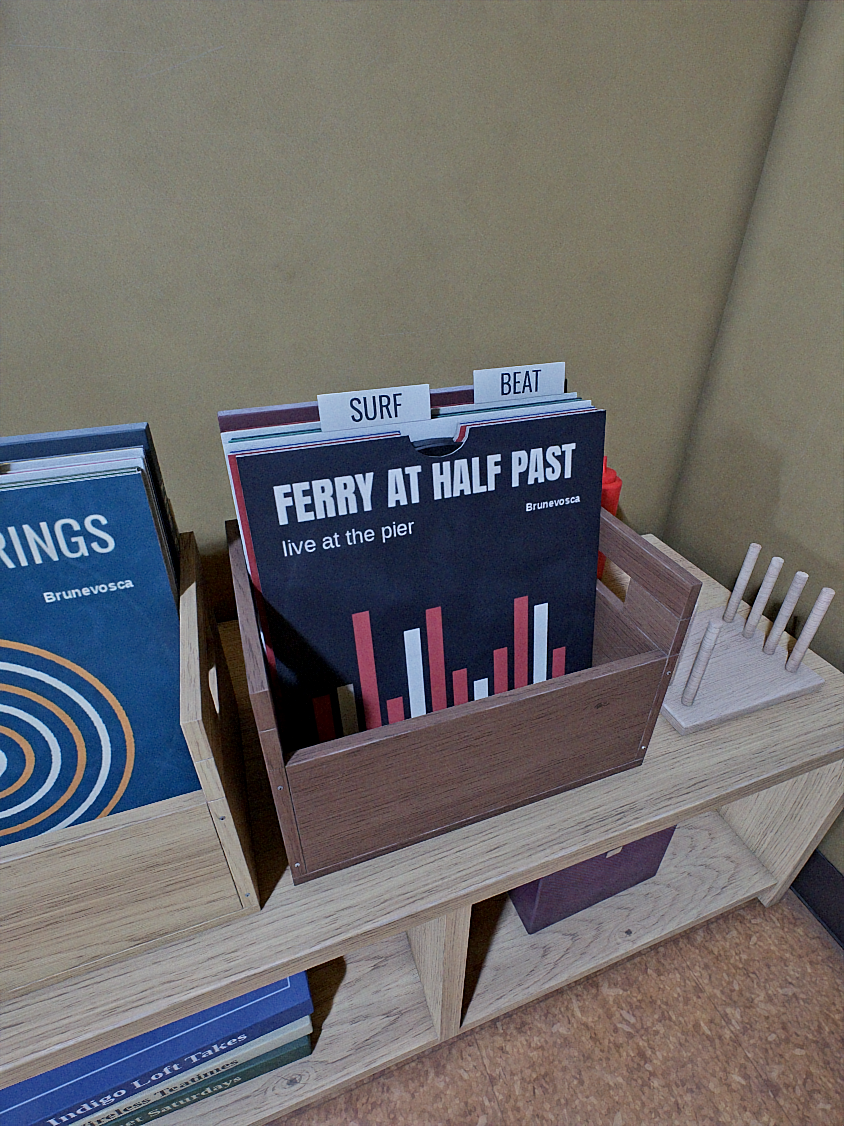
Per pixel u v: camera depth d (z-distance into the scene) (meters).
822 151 0.631
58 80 0.454
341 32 0.497
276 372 0.626
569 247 0.666
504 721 0.449
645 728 0.532
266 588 0.448
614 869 0.734
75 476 0.378
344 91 0.519
